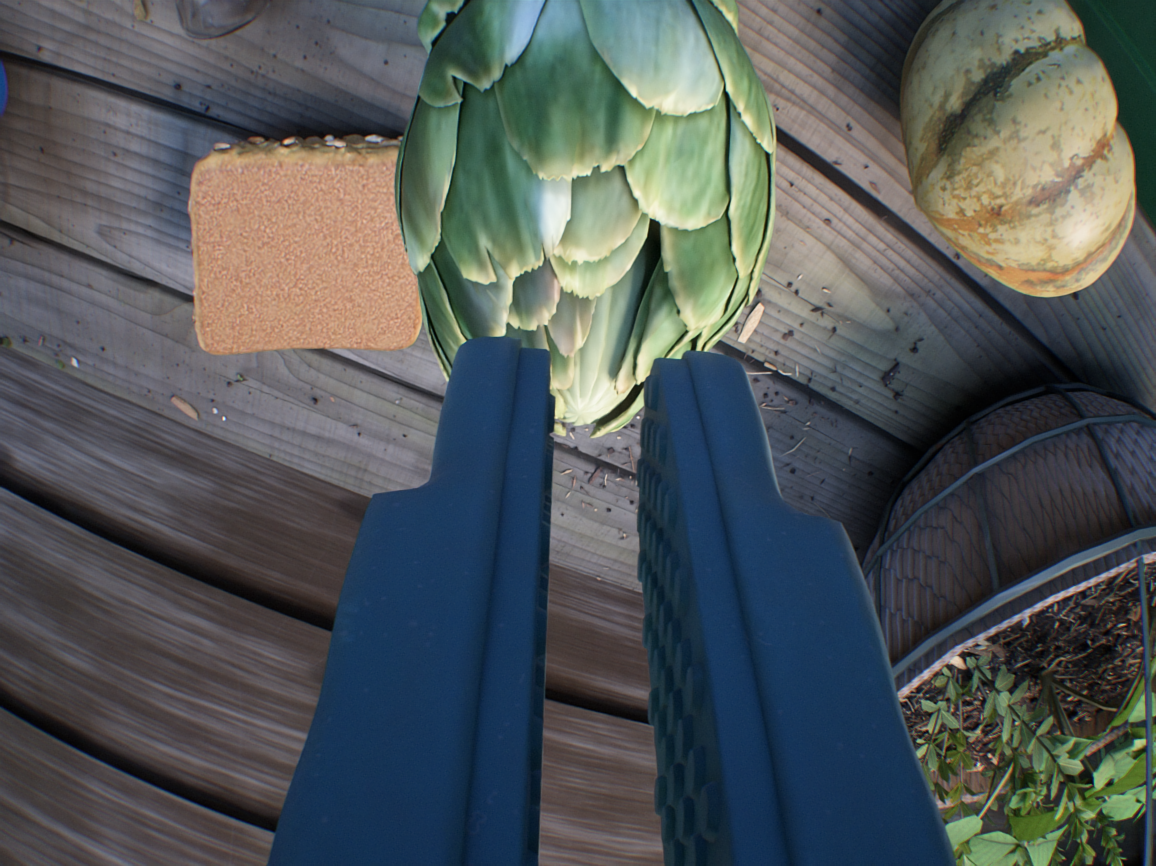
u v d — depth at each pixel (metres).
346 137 0.270
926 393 0.377
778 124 0.280
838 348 0.359
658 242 0.159
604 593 0.574
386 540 0.053
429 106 0.151
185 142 0.284
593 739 0.511
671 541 0.064
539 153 0.131
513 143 0.135
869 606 0.051
